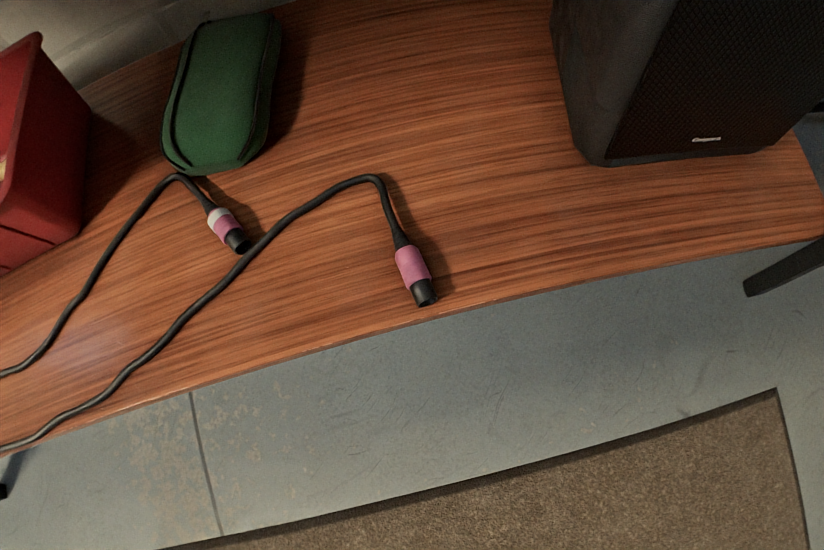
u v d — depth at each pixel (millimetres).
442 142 429
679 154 431
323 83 424
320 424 588
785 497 636
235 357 393
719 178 456
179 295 391
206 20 374
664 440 624
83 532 531
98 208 387
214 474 566
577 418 621
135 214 384
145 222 393
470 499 593
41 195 309
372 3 439
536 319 627
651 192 446
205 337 391
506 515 596
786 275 556
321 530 570
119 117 397
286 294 402
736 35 247
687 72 287
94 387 373
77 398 369
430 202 423
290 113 418
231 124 366
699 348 646
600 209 438
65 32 346
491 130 435
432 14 444
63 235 364
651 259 438
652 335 641
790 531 632
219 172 405
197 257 396
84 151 381
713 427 632
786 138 474
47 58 293
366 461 590
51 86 308
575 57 371
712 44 256
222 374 390
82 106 370
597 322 635
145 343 383
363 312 408
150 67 406
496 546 591
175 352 386
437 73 437
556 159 439
